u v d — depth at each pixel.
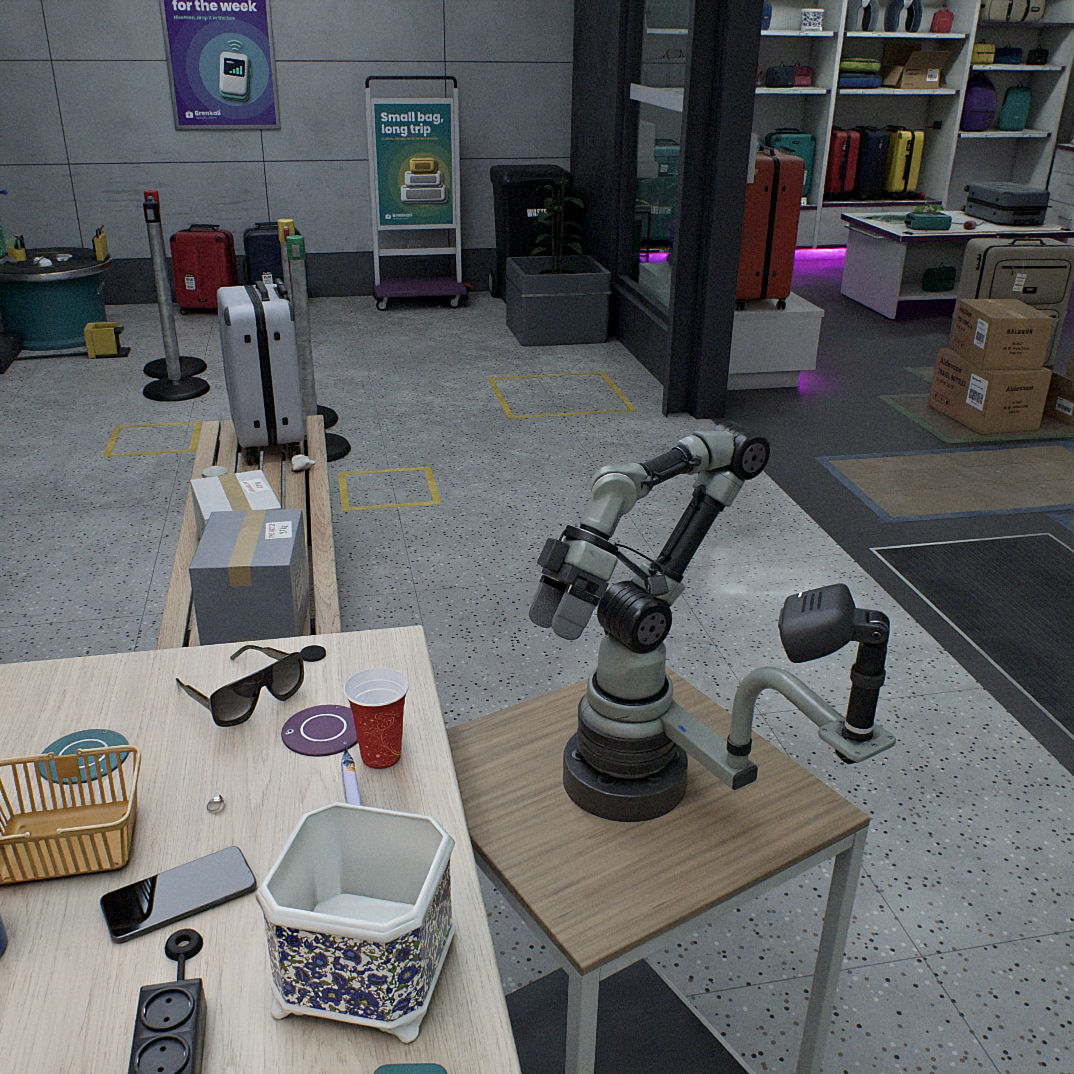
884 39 8.481
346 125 6.954
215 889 1.141
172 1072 0.906
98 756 1.348
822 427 5.217
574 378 5.852
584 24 6.711
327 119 6.915
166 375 5.737
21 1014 1.007
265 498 2.890
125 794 1.260
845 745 1.103
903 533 4.163
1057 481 4.650
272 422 3.455
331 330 6.649
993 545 4.078
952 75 8.437
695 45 4.619
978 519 4.289
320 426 3.845
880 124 8.778
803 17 7.994
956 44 8.352
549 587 1.347
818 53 8.294
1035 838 2.625
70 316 6.204
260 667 1.544
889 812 2.704
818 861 1.457
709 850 1.424
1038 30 8.701
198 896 1.132
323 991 0.971
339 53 6.760
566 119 7.220
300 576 2.562
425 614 3.555
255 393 3.397
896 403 5.553
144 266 7.080
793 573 3.852
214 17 6.514
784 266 5.460
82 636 3.400
